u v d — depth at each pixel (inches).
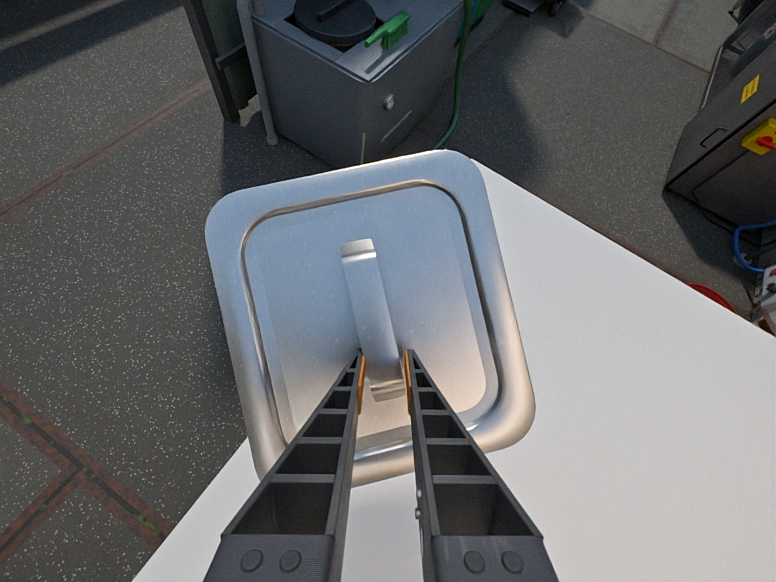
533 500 14.93
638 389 17.75
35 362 46.24
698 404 17.83
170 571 12.42
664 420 17.23
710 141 67.35
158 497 41.85
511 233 20.95
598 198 73.08
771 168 62.88
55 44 71.26
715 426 17.45
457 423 4.92
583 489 15.39
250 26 48.71
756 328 20.35
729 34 112.50
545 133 79.69
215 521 13.19
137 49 73.79
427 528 3.53
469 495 3.97
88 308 50.06
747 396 18.40
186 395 46.95
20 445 42.23
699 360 18.94
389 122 59.55
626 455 16.26
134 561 39.11
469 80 84.32
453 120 75.56
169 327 50.43
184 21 79.66
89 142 62.19
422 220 7.97
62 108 64.60
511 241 20.69
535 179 73.00
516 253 20.37
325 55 47.46
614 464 16.02
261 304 7.69
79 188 58.04
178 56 74.53
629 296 20.13
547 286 19.67
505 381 7.71
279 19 49.51
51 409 44.23
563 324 18.77
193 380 47.85
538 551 3.16
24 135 61.01
